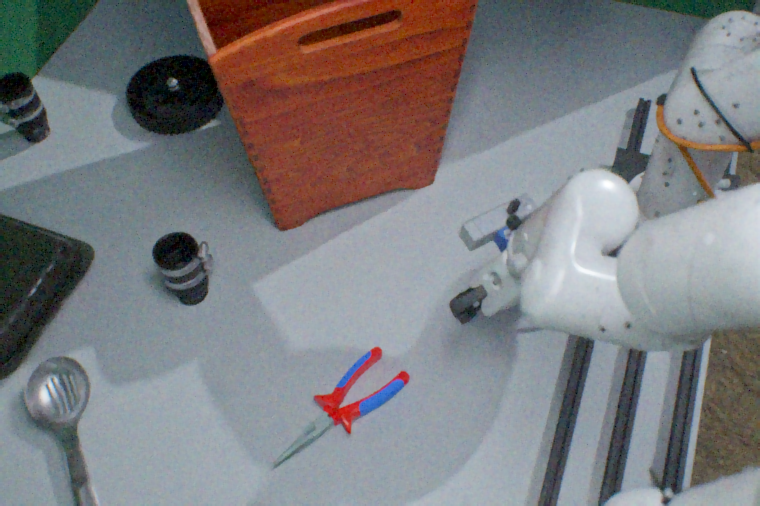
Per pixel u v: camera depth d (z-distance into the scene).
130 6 1.462
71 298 1.108
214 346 1.061
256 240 1.158
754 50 0.794
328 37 1.235
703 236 0.470
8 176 1.236
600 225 0.705
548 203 0.753
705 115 0.850
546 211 0.751
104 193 1.213
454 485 0.949
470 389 1.019
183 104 1.297
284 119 0.961
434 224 1.168
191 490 0.952
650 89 1.316
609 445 0.973
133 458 0.976
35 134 1.256
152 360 1.051
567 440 0.957
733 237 0.443
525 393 1.014
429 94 1.025
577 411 0.977
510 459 0.966
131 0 1.471
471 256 1.135
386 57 0.937
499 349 1.050
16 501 0.948
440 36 0.941
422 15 0.901
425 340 1.060
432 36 0.936
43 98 1.331
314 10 0.845
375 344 1.058
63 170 1.241
